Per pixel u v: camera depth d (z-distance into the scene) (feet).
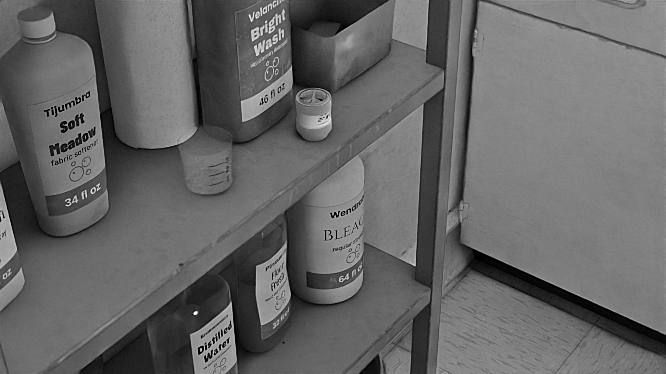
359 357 4.830
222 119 3.965
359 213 4.882
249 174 3.865
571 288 7.160
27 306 3.309
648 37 5.881
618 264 6.803
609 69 6.135
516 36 6.429
